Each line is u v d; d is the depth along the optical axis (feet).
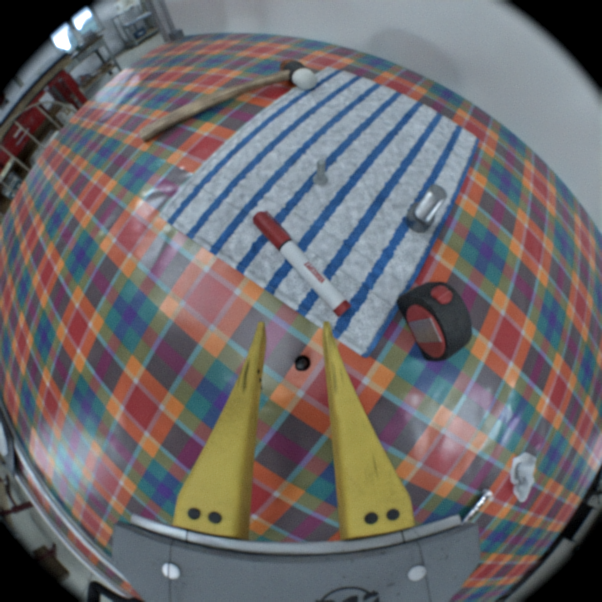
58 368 0.862
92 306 0.905
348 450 0.279
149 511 0.740
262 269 0.882
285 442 0.795
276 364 0.841
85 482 0.755
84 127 1.193
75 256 0.957
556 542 1.530
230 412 0.326
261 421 0.810
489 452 0.741
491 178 0.945
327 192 0.926
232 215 0.924
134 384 0.842
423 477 0.746
